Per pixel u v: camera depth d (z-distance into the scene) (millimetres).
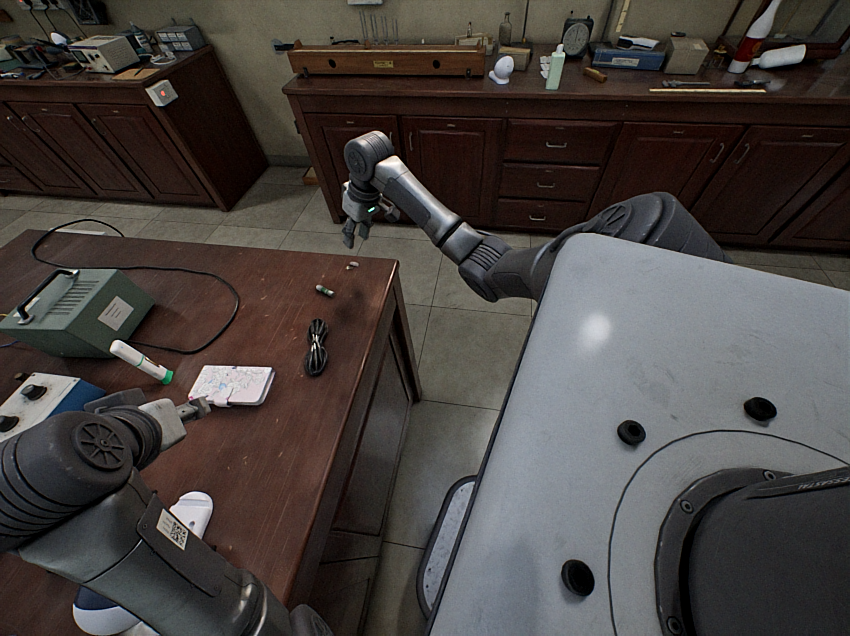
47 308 647
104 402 308
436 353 1721
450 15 1940
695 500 92
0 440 547
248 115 2623
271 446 590
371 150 547
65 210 2657
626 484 96
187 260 901
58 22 2290
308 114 1784
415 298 1955
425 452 1425
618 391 113
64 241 973
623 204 245
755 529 68
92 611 380
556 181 1876
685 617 78
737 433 103
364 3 1916
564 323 132
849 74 1523
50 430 210
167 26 2208
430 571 971
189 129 2155
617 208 250
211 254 913
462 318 1852
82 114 2057
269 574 480
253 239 2345
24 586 482
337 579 739
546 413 110
